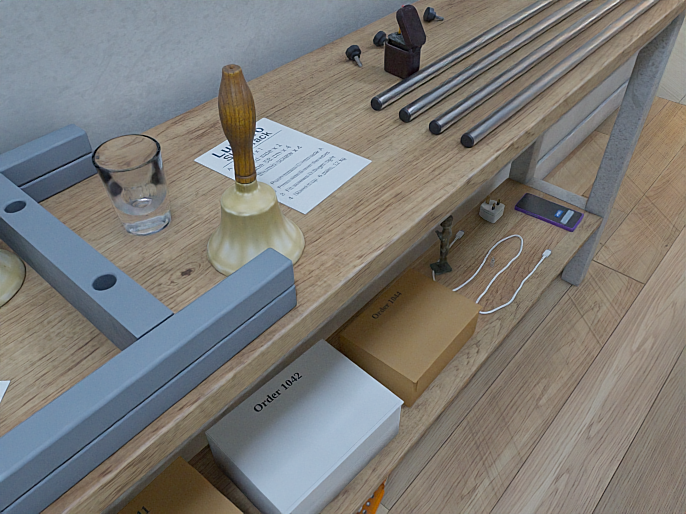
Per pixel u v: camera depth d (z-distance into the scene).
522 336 1.431
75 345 0.416
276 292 0.410
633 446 1.212
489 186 1.590
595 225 1.366
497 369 1.361
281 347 0.430
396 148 0.599
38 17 0.519
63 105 0.574
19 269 0.466
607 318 1.470
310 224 0.512
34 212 0.453
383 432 0.907
